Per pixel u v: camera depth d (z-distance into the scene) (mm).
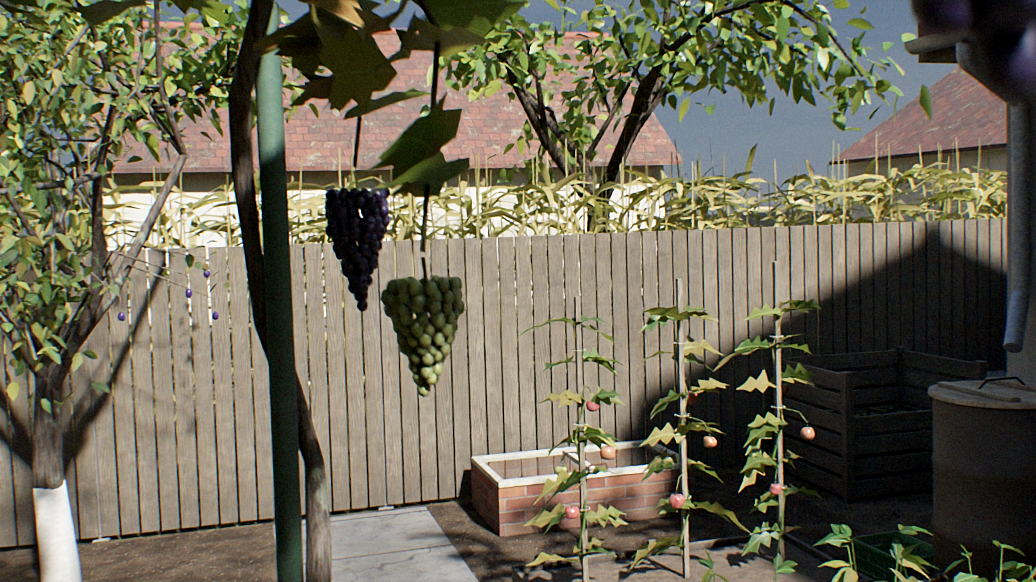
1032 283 4700
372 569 5601
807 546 5242
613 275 7085
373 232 1466
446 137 1217
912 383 7511
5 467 6057
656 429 4852
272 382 1829
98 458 6204
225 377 6384
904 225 7724
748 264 7371
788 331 7494
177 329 6289
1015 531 4178
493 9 1261
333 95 1234
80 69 3844
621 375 7140
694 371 7294
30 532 6112
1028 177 4635
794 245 7467
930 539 5818
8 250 3952
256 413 6450
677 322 4823
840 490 6662
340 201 1450
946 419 4356
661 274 7183
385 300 1204
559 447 7034
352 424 6622
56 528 5356
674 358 4880
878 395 7592
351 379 6605
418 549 5911
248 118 1786
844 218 10093
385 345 6655
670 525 6216
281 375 1825
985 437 4207
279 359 1823
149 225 5520
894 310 7737
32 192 3823
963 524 4299
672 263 7222
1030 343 4728
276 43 1513
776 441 4999
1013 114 4638
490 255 6824
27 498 6098
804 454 7059
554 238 6946
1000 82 242
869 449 6610
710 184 9544
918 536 5878
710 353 7323
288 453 1836
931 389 4518
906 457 6693
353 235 1457
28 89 3726
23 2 1911
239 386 6410
